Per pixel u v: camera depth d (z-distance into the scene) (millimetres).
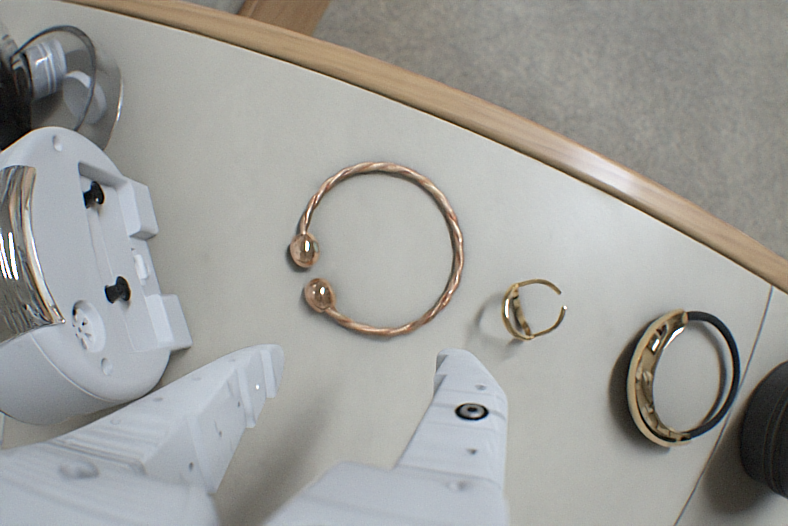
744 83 1092
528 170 202
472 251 201
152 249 208
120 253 181
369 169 202
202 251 207
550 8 1138
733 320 191
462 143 205
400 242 202
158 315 189
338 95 209
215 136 211
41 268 118
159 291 205
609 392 192
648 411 173
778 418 157
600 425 191
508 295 180
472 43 1139
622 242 197
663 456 188
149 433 68
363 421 197
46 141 137
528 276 198
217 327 204
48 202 131
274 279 204
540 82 1122
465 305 199
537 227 200
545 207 200
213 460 80
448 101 207
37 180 127
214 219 208
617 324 195
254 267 205
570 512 188
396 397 197
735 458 184
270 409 199
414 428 196
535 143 203
